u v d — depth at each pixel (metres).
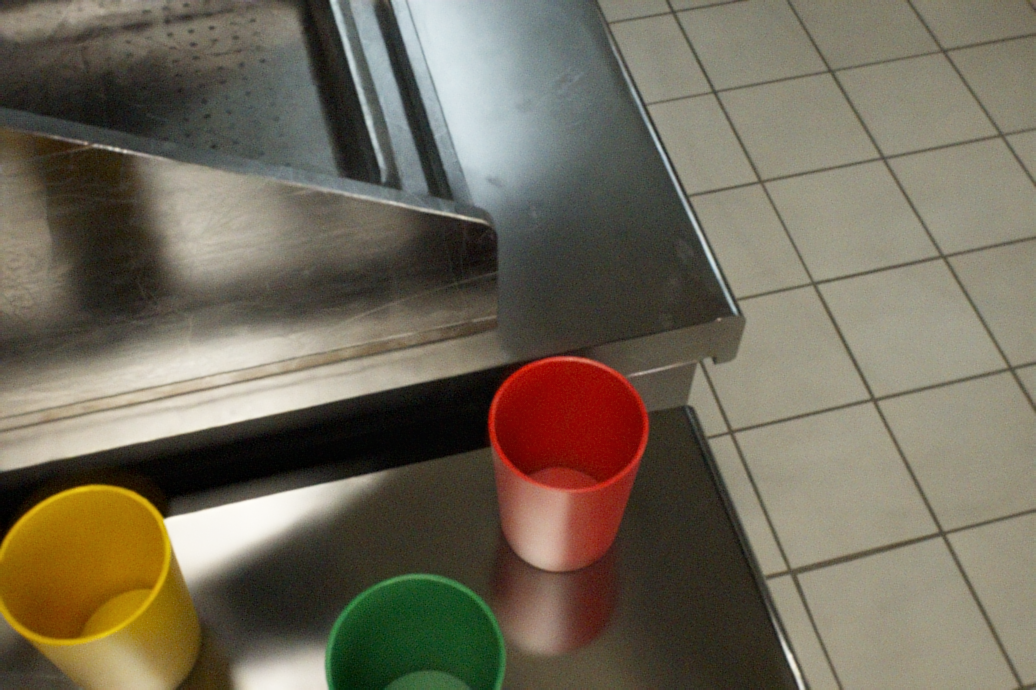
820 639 1.526
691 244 0.726
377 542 0.609
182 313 0.605
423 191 0.731
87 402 0.643
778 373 1.759
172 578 0.507
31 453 0.636
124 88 0.779
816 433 1.701
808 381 1.752
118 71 0.788
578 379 0.571
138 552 0.560
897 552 1.597
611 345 0.686
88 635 0.576
